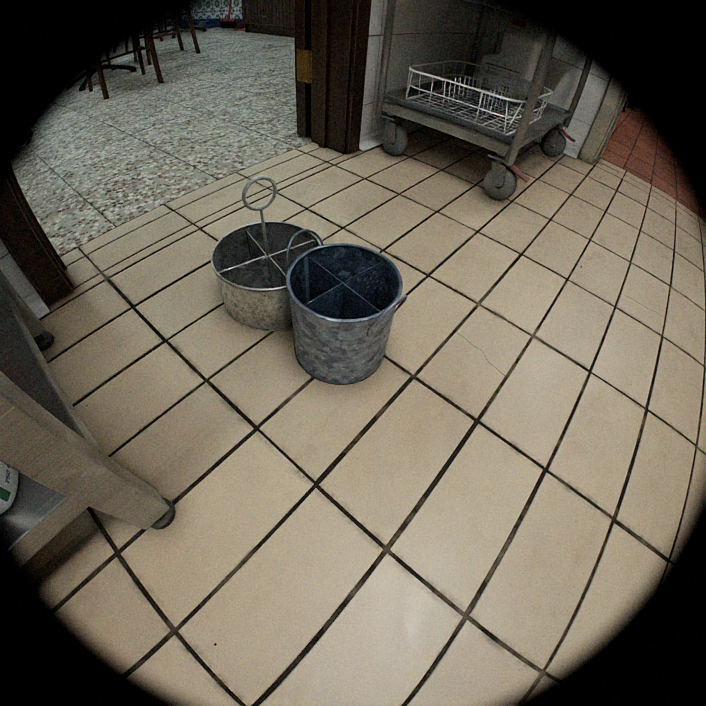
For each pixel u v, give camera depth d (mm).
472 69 1259
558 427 552
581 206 1027
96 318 636
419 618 387
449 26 1084
